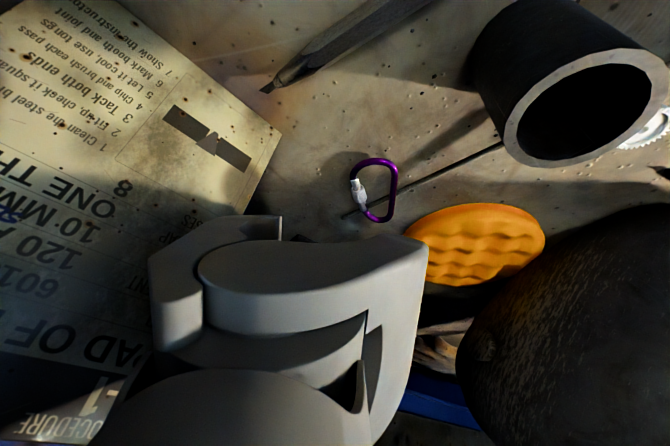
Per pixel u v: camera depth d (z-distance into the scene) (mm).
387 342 108
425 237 302
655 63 111
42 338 126
